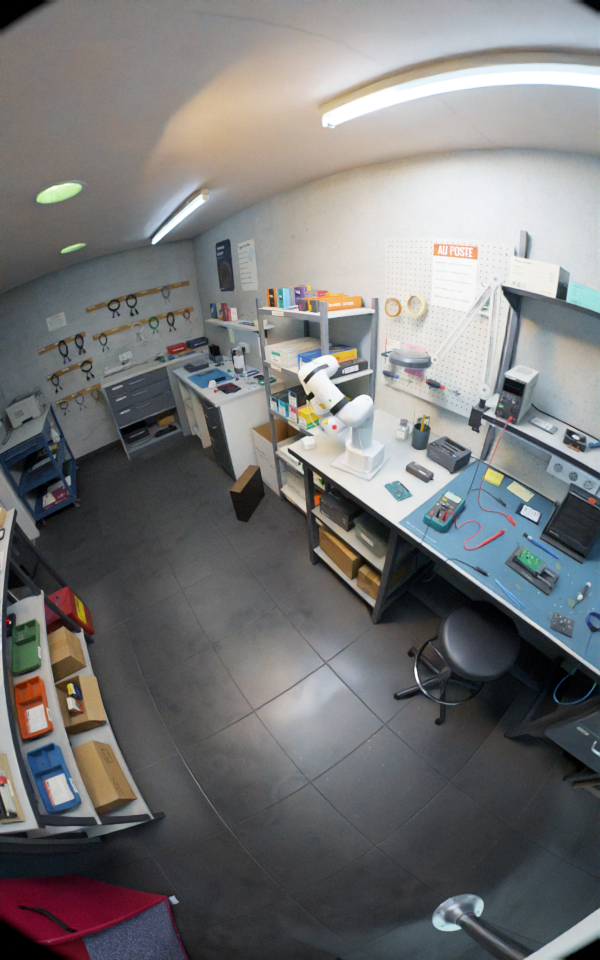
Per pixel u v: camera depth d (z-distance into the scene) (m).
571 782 0.617
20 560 1.641
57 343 2.306
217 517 2.313
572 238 0.559
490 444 1.197
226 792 0.859
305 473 1.495
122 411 2.756
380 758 0.993
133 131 0.400
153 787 0.817
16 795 0.215
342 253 1.362
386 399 1.609
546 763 0.763
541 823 0.502
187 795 0.818
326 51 0.205
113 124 0.325
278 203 1.495
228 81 0.289
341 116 0.452
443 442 1.241
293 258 1.657
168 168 0.750
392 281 1.210
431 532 0.943
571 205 0.490
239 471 2.516
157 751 0.979
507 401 0.837
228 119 0.480
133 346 2.910
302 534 2.153
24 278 1.595
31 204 0.532
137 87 0.215
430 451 1.243
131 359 2.966
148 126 0.402
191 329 3.248
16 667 0.747
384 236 1.128
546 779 0.692
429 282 1.073
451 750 0.968
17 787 0.238
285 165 0.949
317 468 1.247
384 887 0.438
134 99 0.256
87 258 2.008
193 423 3.310
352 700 1.245
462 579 0.815
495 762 0.861
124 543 2.094
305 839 0.682
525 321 0.856
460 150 0.637
